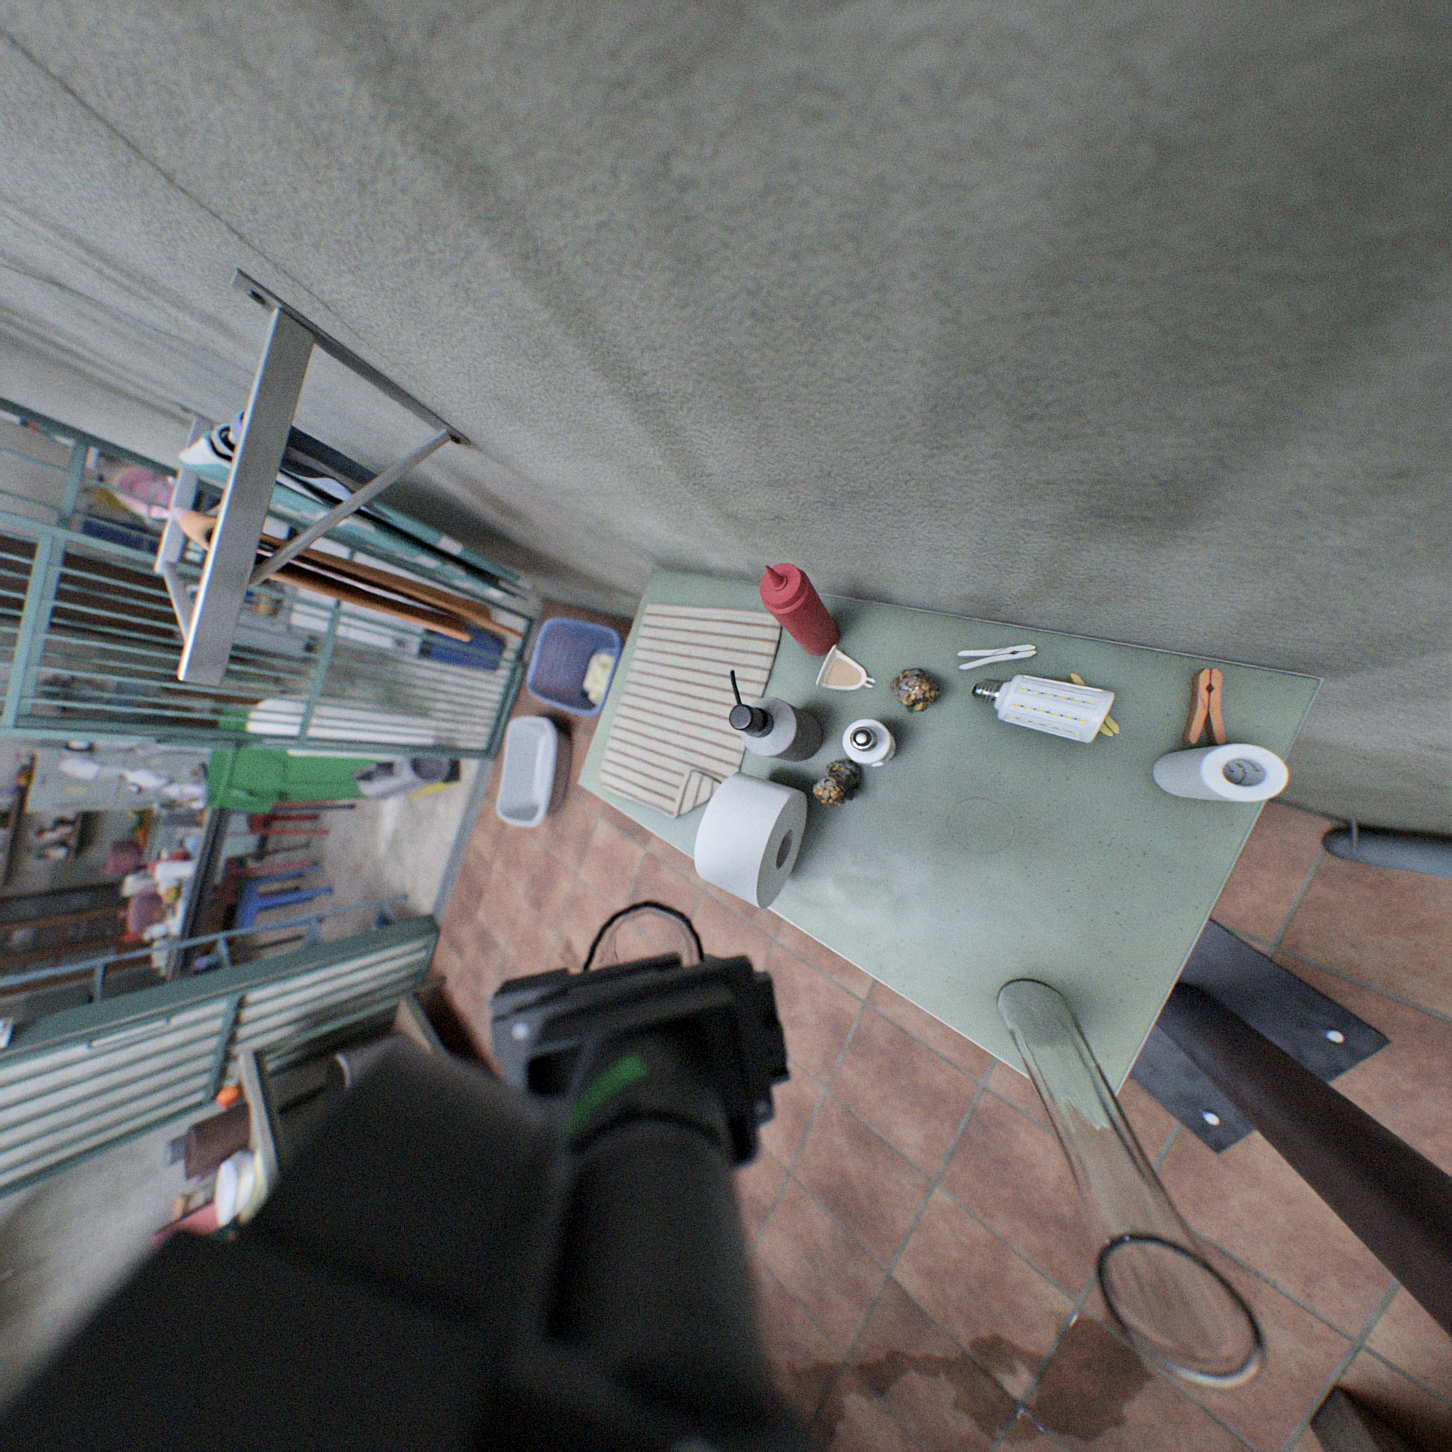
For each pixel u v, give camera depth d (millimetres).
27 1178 1239
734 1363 64
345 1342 52
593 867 1661
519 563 1262
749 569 580
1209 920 763
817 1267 1051
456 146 179
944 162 132
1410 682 289
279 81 176
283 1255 55
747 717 363
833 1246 1038
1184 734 342
